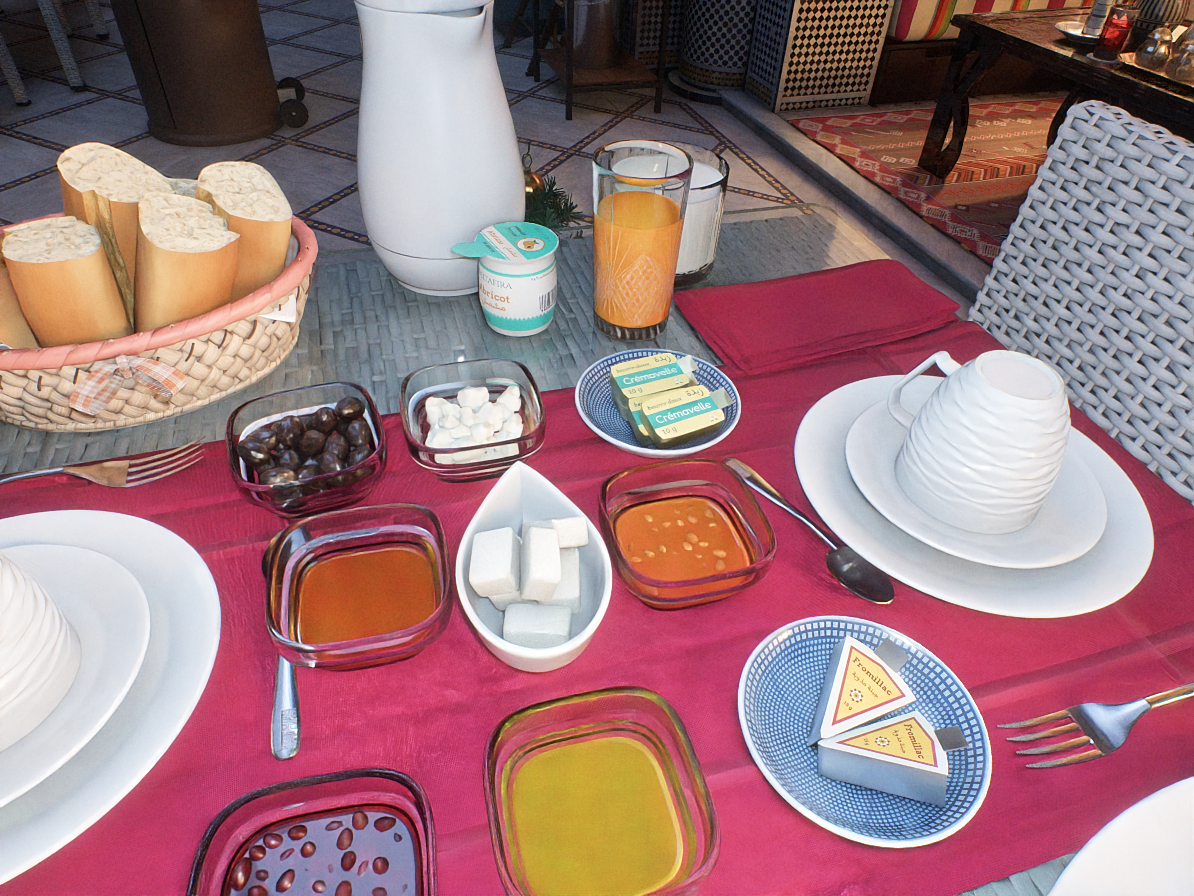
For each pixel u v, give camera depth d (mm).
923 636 401
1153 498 476
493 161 569
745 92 3221
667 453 463
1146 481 486
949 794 324
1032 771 349
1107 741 358
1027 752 347
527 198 859
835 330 601
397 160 551
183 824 318
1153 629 410
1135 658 396
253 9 2630
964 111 2478
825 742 331
